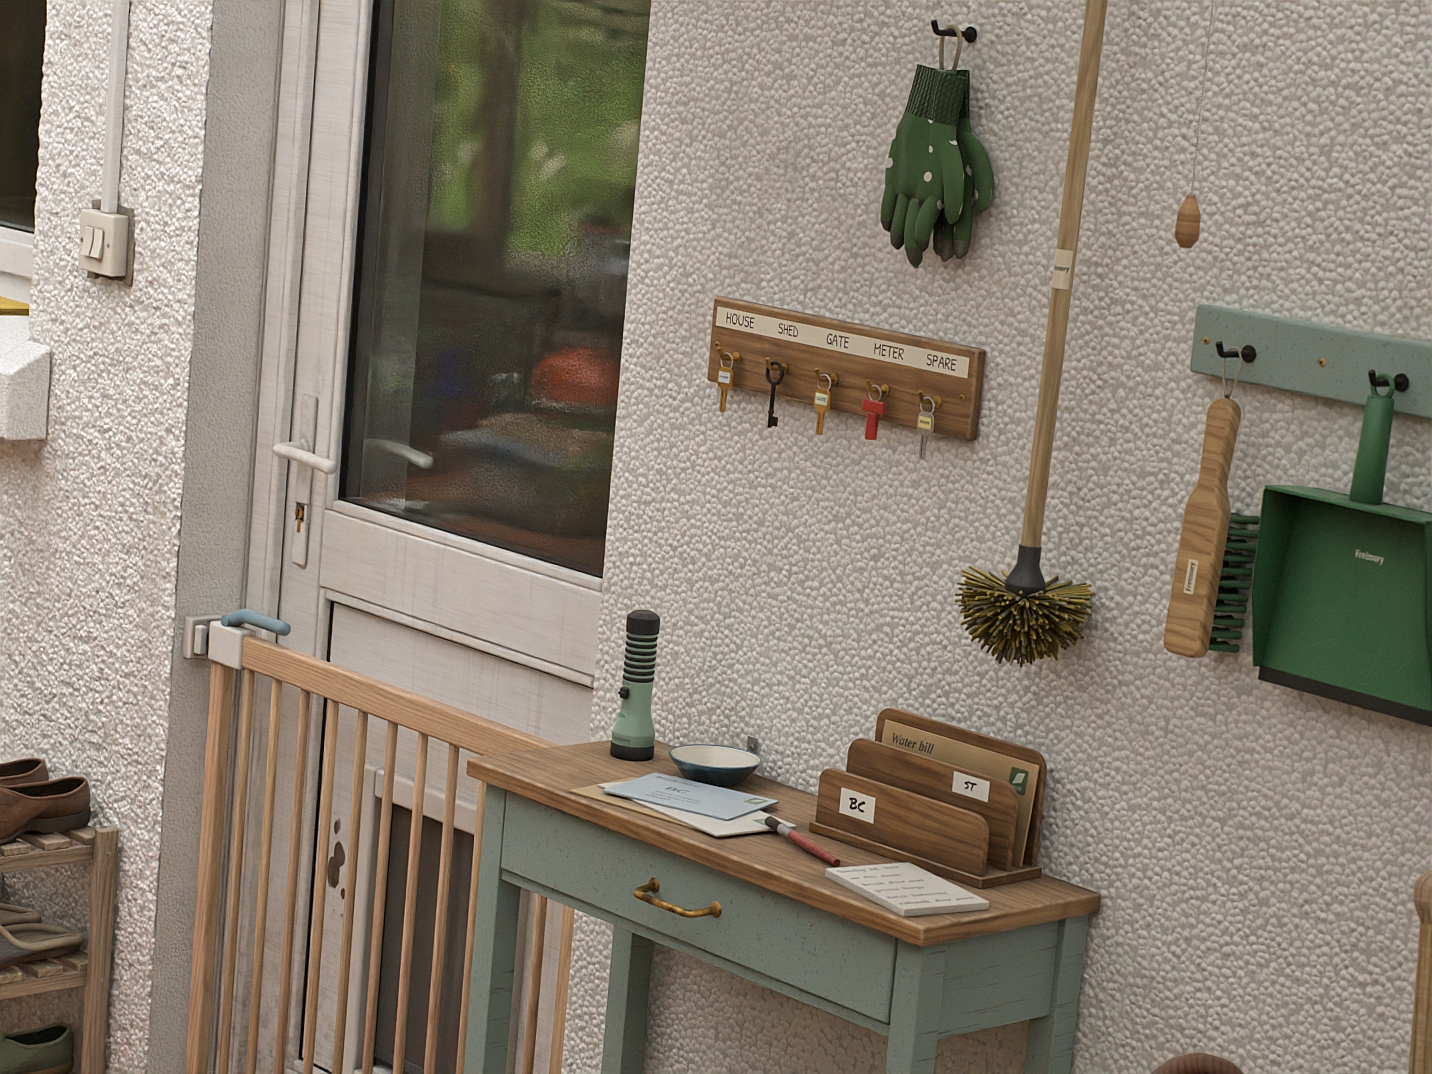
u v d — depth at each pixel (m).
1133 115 3.544
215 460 4.875
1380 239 3.327
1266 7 3.412
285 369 4.853
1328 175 3.368
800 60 3.896
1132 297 3.558
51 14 5.028
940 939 3.458
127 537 4.954
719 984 4.078
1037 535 3.582
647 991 4.156
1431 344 3.276
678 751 3.971
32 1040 5.108
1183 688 3.536
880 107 3.808
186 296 4.811
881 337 3.801
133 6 4.870
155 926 4.959
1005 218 3.681
